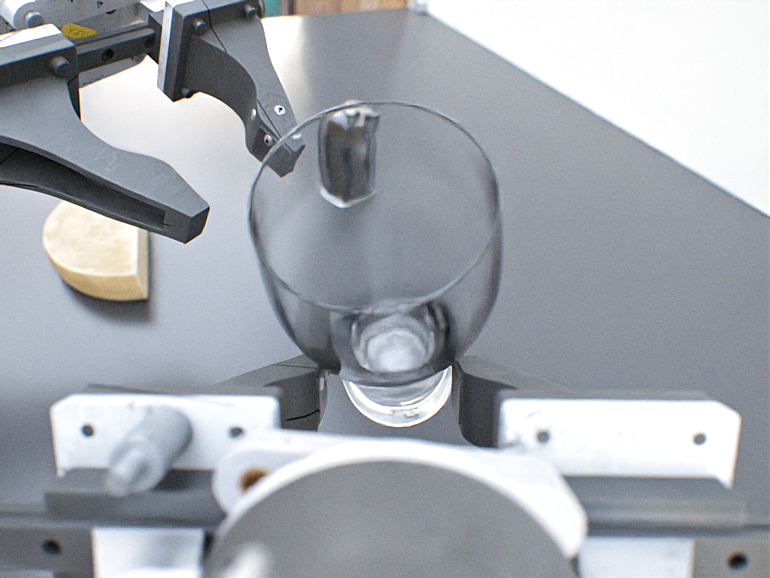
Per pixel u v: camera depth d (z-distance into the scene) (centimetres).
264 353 34.3
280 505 5.7
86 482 8.8
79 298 36.1
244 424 9.1
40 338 33.4
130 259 35.3
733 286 44.2
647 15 57.4
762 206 53.2
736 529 8.3
